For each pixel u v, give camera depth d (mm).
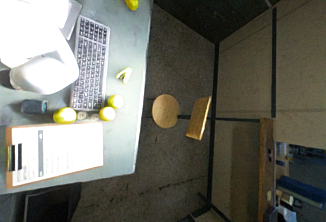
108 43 544
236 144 1582
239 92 1629
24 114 405
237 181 1513
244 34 1662
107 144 541
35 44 206
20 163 392
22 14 184
